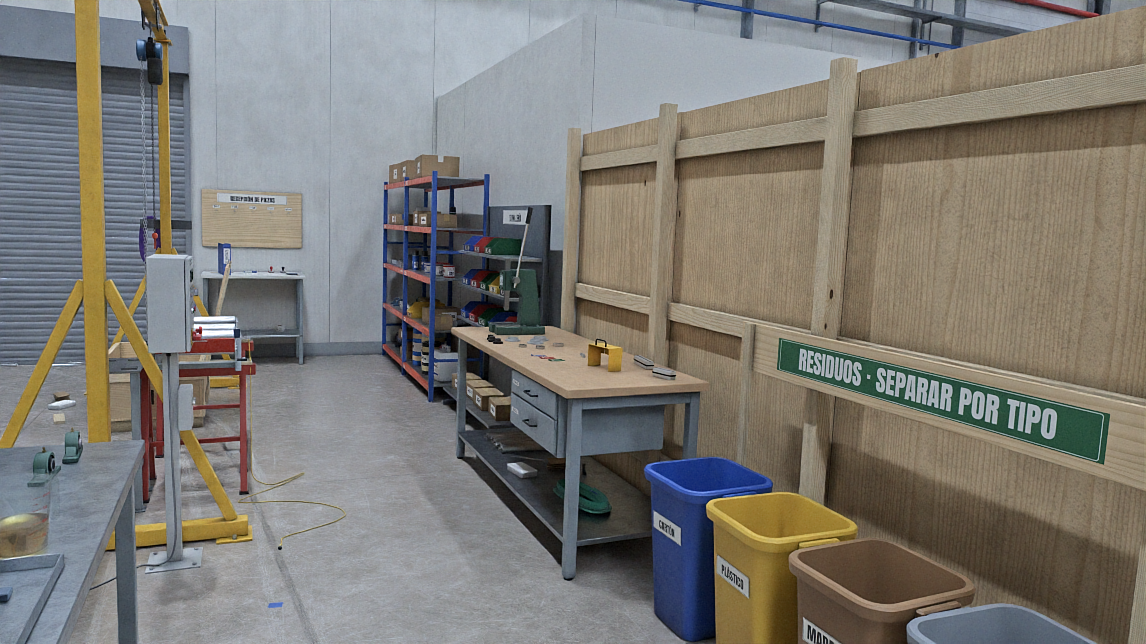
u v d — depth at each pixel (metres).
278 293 8.586
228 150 8.219
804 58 5.923
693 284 4.005
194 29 7.960
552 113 5.704
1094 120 2.112
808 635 2.268
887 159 2.795
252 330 8.420
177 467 3.436
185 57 7.783
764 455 3.472
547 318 5.498
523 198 6.306
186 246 8.093
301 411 6.287
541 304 5.484
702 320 3.845
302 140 8.494
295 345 8.716
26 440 5.211
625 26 5.315
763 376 3.474
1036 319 2.274
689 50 5.529
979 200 2.447
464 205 7.971
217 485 3.722
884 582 2.450
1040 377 2.257
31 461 2.170
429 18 8.870
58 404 6.040
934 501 2.617
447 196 8.624
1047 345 2.243
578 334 5.380
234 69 8.149
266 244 8.458
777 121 3.366
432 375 6.757
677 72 5.512
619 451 3.597
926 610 2.033
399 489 4.556
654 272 4.143
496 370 7.017
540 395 3.625
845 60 2.835
